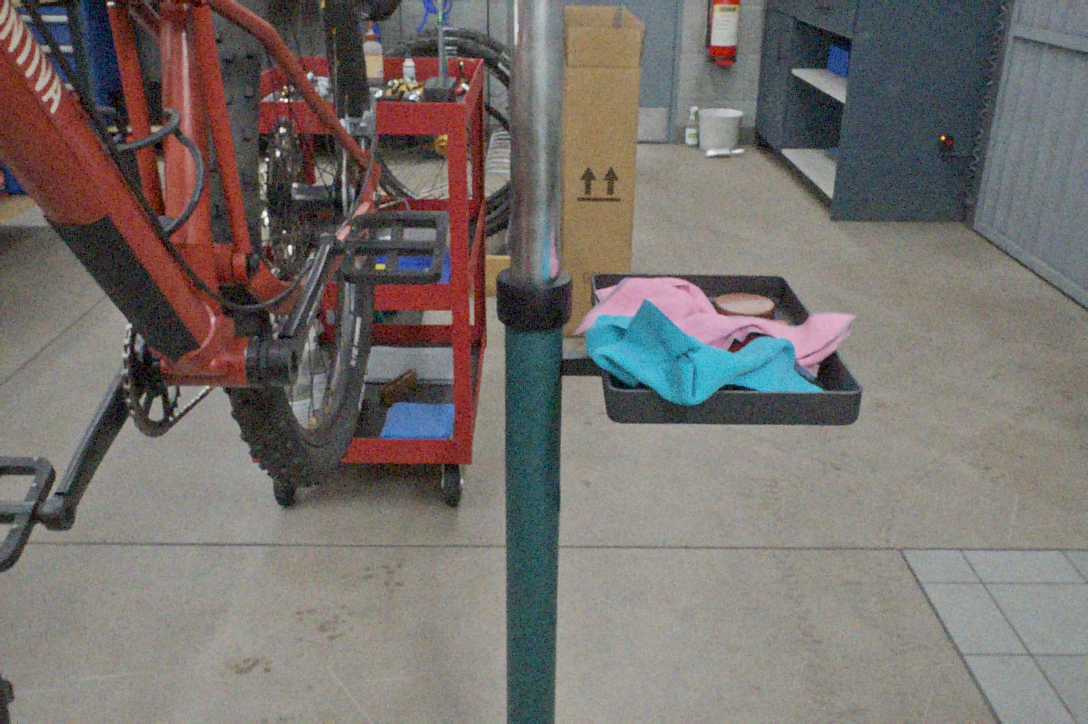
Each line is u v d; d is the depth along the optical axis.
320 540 1.971
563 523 2.039
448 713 1.543
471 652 1.673
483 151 2.346
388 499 2.115
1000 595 1.837
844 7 3.958
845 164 4.095
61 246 3.720
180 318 0.758
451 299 1.858
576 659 1.661
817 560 1.931
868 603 1.810
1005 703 1.580
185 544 1.955
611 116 2.703
